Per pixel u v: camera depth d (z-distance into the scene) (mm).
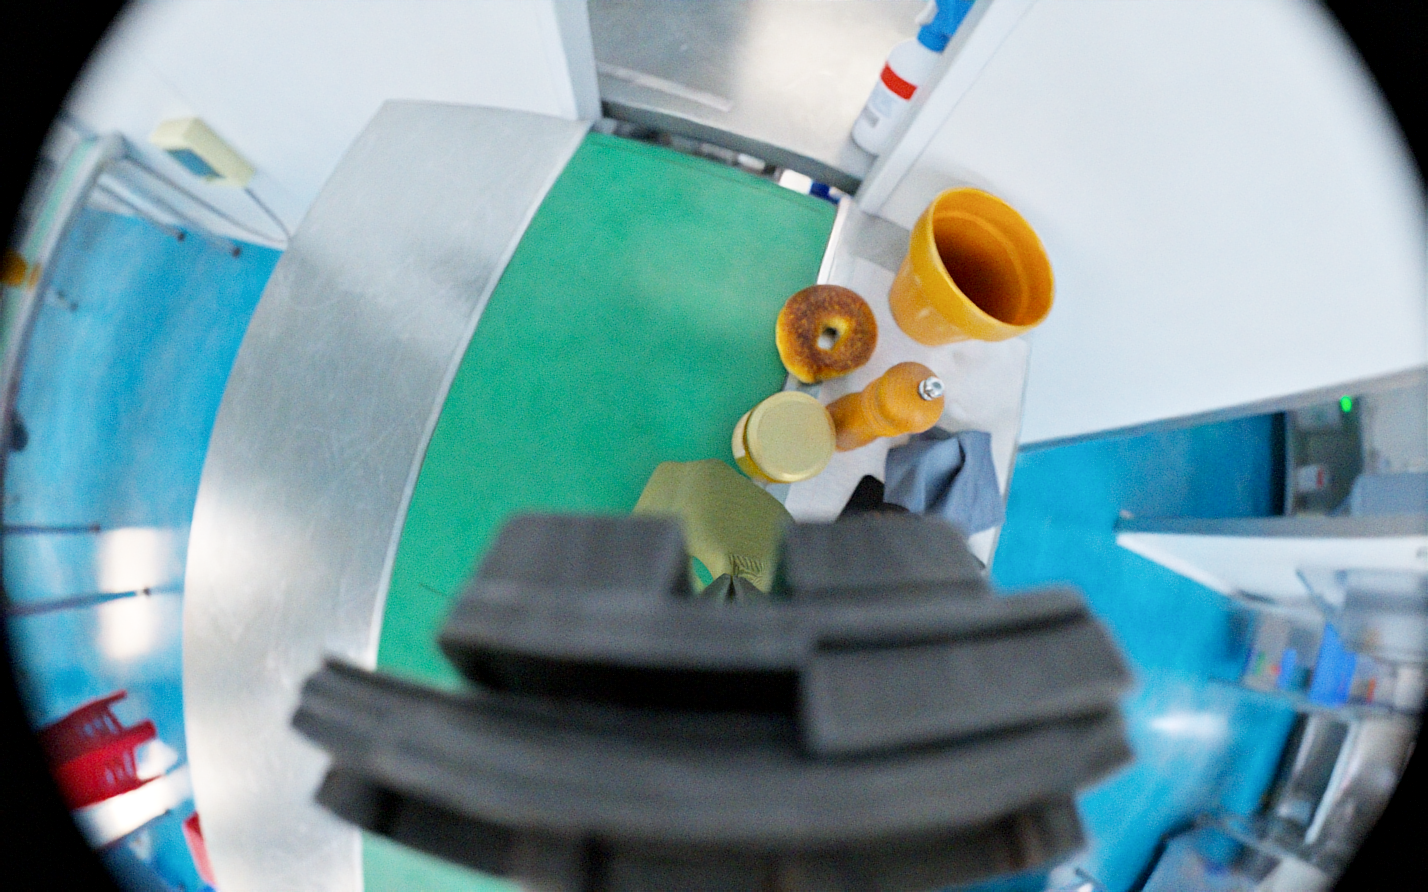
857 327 389
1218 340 325
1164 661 1311
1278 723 1495
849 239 430
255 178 621
